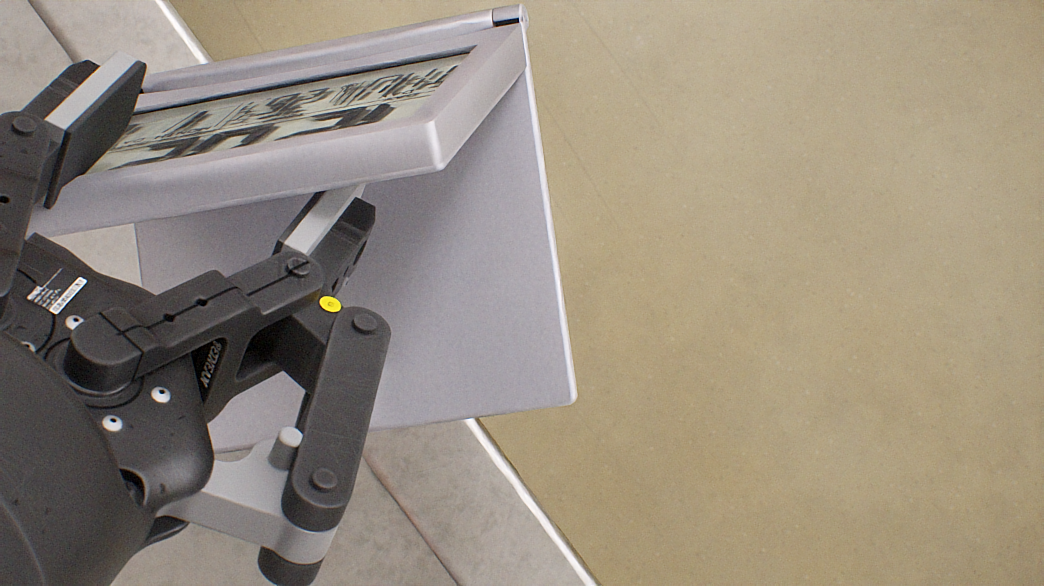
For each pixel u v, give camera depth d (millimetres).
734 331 1540
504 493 737
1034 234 1544
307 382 489
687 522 1532
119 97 521
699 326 1540
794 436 1536
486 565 735
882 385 1538
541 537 736
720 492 1533
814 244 1543
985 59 1551
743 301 1541
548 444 1535
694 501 1533
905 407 1537
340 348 474
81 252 745
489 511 736
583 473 1534
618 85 1550
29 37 750
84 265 471
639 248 1543
